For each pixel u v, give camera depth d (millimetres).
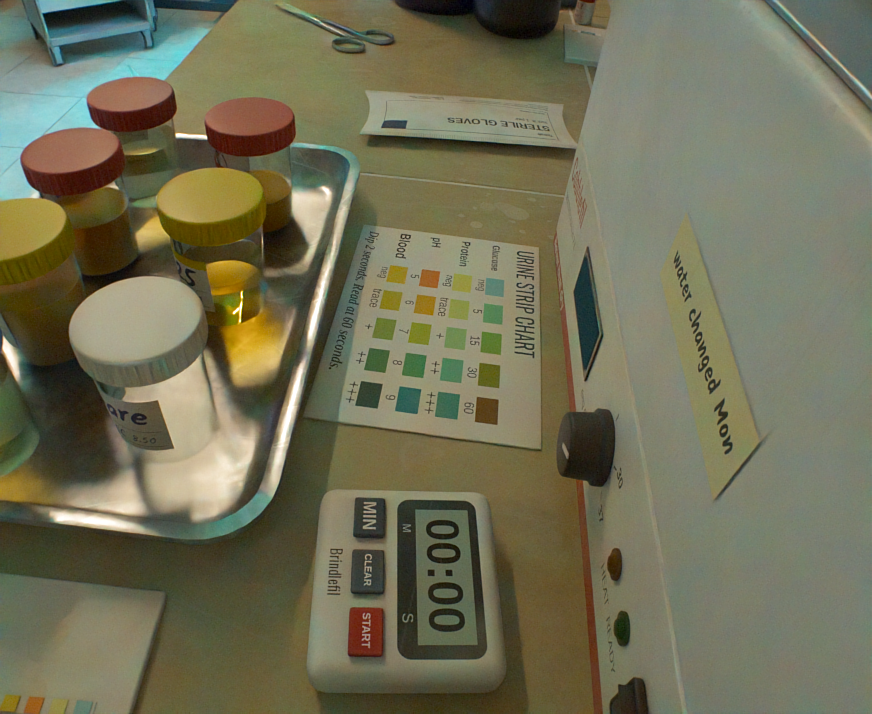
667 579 157
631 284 215
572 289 302
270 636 220
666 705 144
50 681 199
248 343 313
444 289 353
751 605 116
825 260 106
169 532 220
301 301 335
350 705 206
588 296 263
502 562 246
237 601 227
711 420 142
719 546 132
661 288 185
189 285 298
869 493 89
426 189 424
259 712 202
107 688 199
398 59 575
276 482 237
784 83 124
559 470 224
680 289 169
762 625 112
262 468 259
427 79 548
